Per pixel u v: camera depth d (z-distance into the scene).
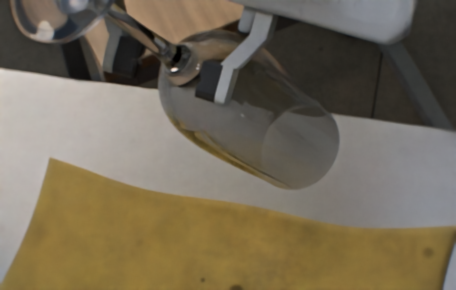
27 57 1.879
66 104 0.781
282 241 0.726
